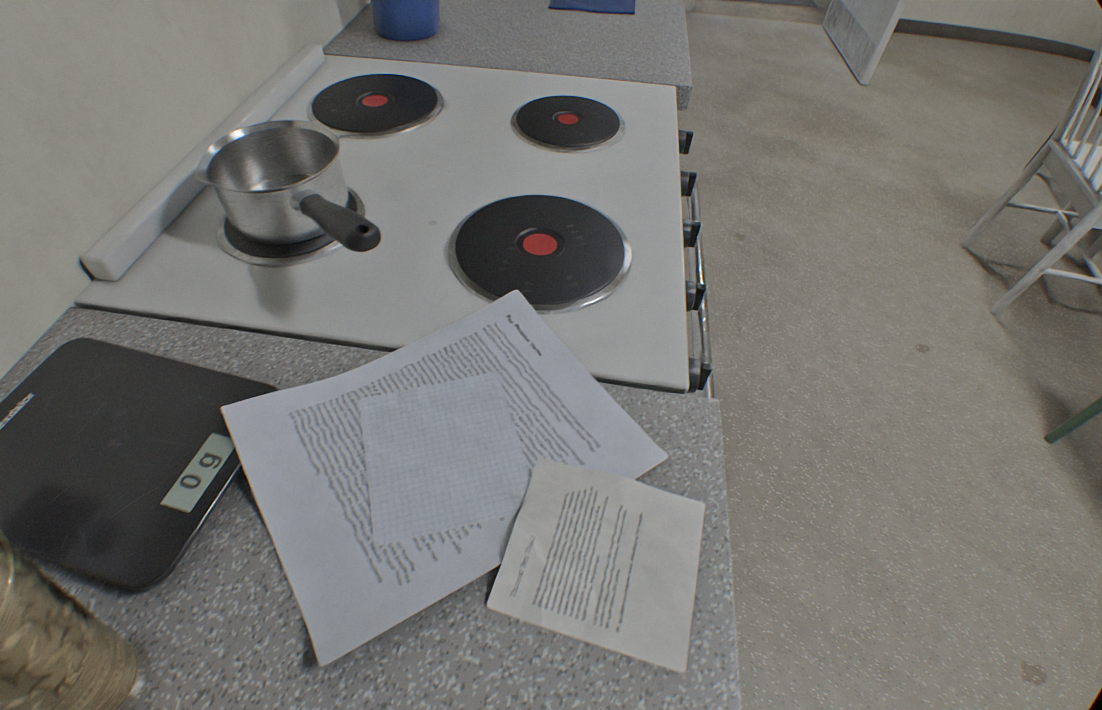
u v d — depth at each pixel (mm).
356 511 401
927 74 3097
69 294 533
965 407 1582
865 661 1149
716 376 1642
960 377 1655
